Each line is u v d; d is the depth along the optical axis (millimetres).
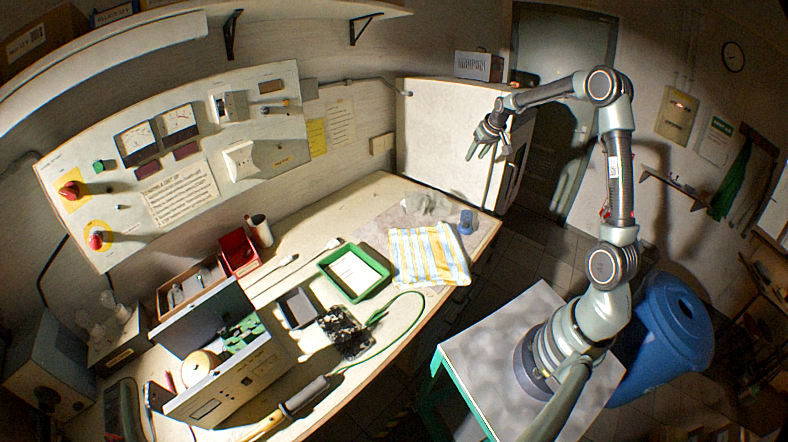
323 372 446
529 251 1889
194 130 422
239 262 710
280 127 603
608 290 236
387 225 852
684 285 553
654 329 507
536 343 366
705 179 757
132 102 361
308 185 957
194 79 475
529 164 2159
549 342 319
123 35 188
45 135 171
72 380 177
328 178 1023
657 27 648
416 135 1082
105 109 304
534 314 501
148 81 374
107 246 322
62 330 222
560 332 306
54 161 170
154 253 548
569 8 1128
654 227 1300
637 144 1230
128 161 320
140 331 391
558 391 151
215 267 670
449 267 665
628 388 595
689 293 501
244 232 749
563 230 2084
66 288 288
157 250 555
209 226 688
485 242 766
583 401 299
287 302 595
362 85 942
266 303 590
